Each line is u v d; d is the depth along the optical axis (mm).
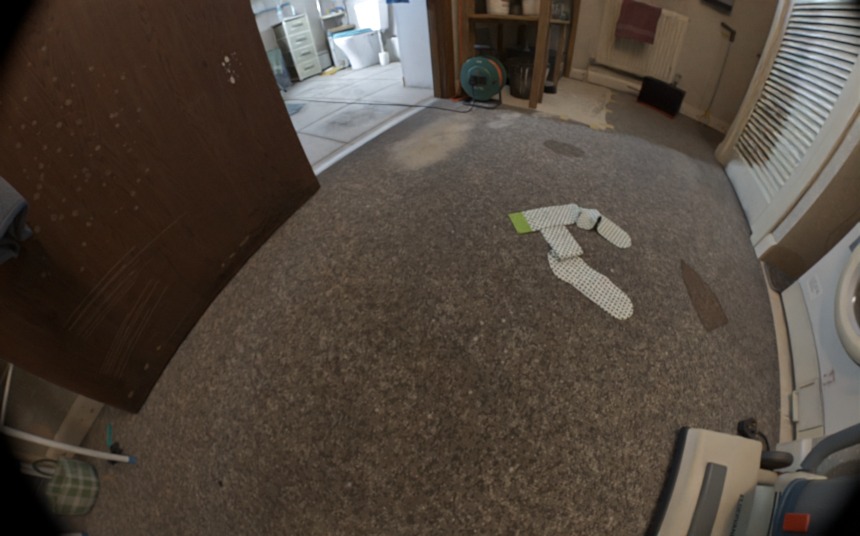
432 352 478
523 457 339
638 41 1265
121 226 295
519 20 987
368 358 475
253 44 440
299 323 529
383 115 1302
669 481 238
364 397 423
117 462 208
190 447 309
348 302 561
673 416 327
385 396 425
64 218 165
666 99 1264
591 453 323
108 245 270
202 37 317
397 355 477
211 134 448
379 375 452
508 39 1706
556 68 1418
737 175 746
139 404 329
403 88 1655
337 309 550
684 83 1274
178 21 247
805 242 350
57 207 147
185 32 275
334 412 403
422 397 422
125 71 200
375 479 325
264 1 1783
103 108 189
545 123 1131
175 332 455
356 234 703
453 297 556
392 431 382
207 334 502
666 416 332
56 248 153
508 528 259
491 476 323
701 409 317
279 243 703
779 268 464
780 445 174
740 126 730
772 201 485
